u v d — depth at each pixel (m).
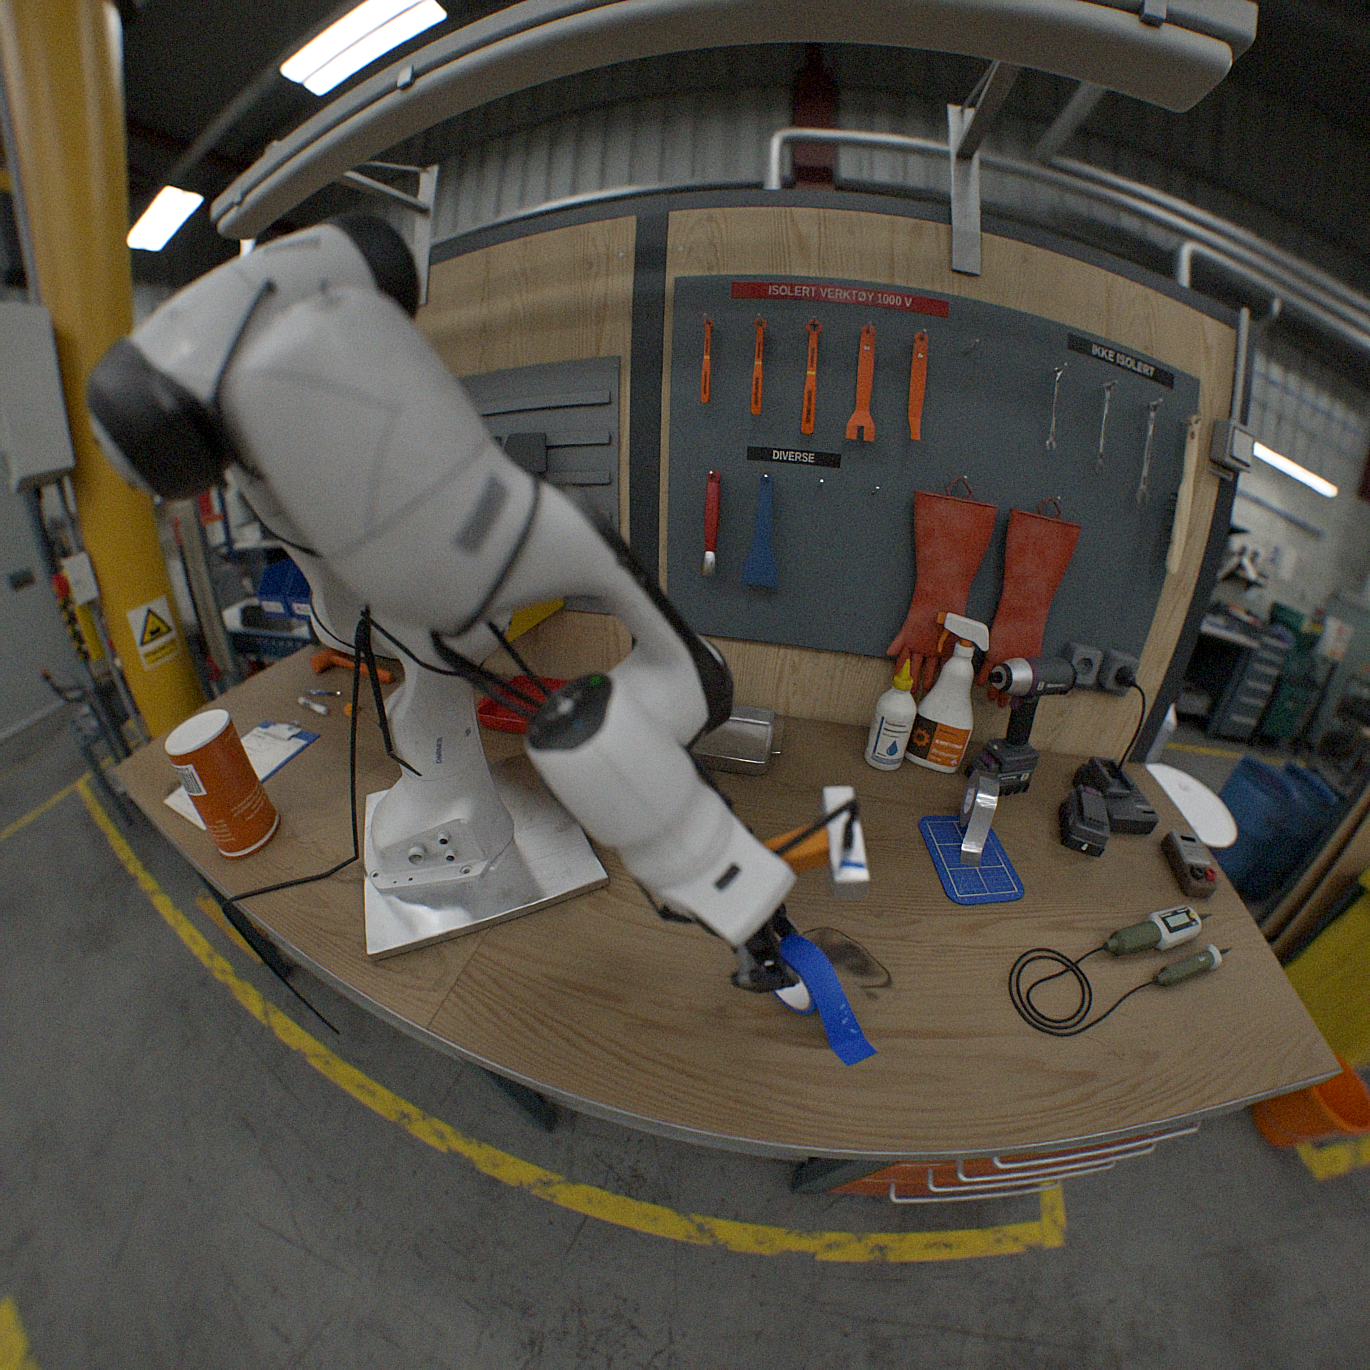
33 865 0.856
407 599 0.200
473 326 0.727
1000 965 0.458
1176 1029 0.315
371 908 0.473
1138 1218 0.443
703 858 0.309
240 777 0.498
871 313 0.595
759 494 0.747
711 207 0.561
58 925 0.728
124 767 0.594
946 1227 0.595
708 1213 0.695
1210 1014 0.311
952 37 0.164
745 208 0.553
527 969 0.457
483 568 0.213
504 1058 0.362
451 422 0.175
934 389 0.629
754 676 0.955
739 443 0.744
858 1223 0.648
